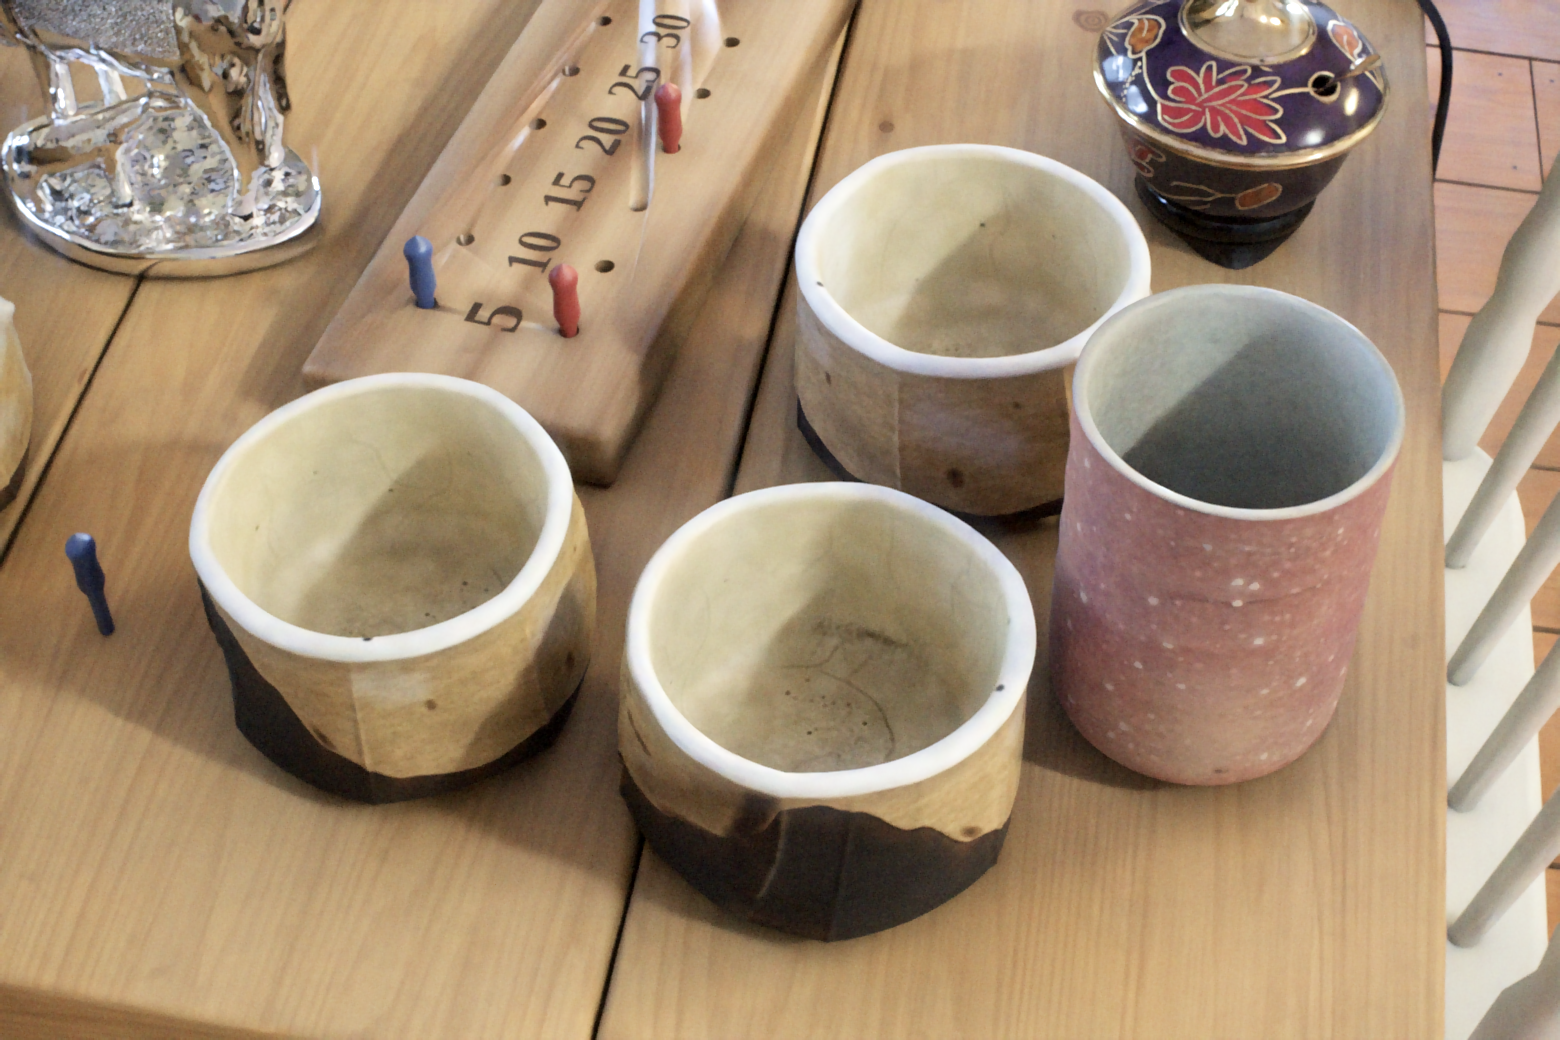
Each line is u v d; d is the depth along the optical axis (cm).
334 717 52.0
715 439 62.7
